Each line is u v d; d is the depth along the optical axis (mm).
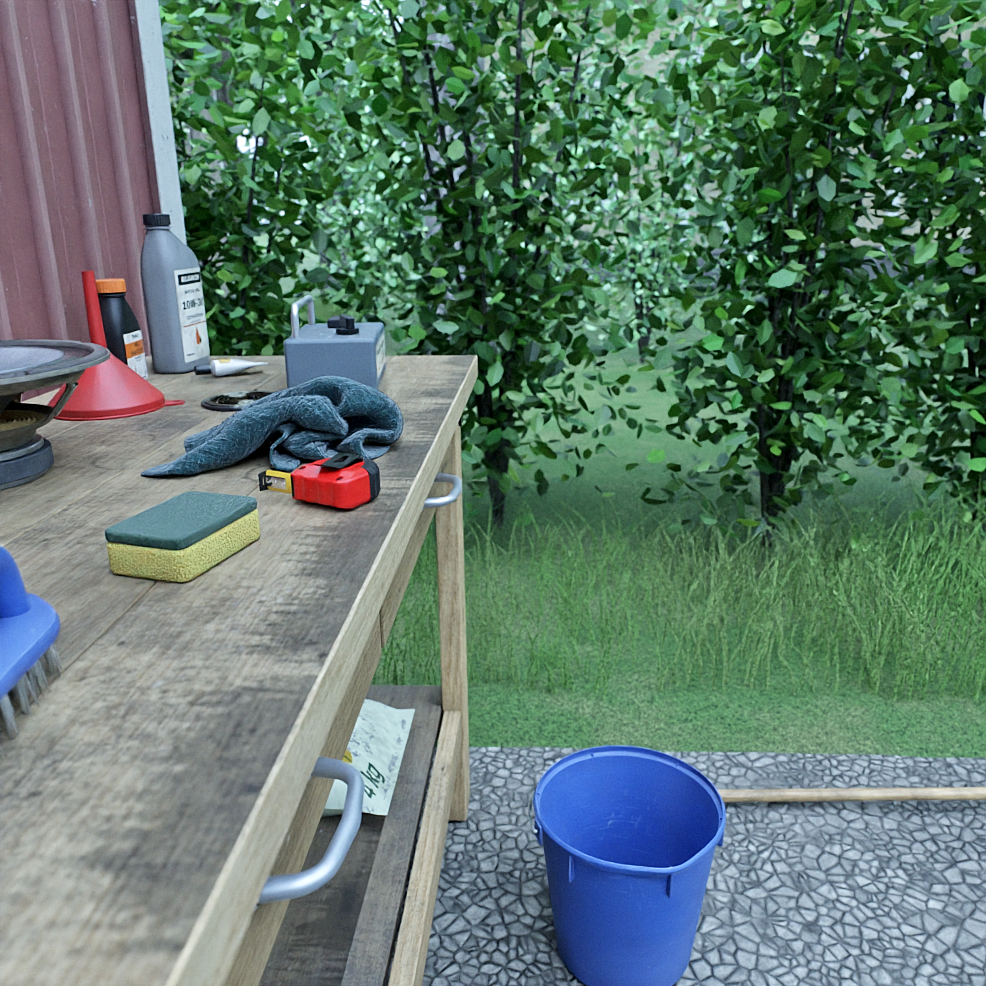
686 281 5972
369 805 1269
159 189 1637
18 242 1232
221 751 401
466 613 2491
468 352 2826
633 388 2990
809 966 1329
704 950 1359
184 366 1343
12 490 787
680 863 1396
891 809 1677
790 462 2877
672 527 2670
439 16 2916
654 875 1158
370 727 1403
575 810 1415
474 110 2490
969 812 1663
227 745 406
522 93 2715
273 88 2387
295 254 2863
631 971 1249
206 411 1091
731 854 1563
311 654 490
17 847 343
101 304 1188
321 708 464
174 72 2665
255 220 2782
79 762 396
